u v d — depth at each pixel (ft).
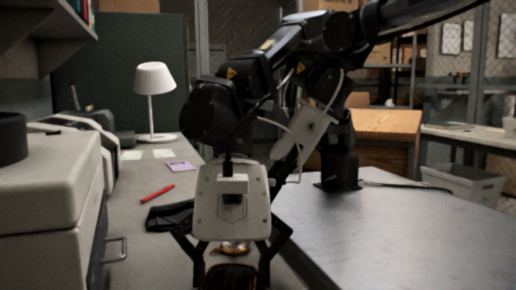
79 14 3.987
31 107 4.924
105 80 6.333
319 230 2.076
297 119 1.710
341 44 1.643
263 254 1.490
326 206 2.468
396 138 4.396
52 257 1.036
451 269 1.612
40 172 1.115
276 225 1.544
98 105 6.367
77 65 6.166
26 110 4.691
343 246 1.873
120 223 2.357
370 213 2.330
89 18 4.678
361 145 4.720
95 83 6.295
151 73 5.226
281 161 1.842
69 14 3.506
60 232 1.037
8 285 1.008
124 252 1.612
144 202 2.763
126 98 6.480
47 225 1.019
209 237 1.453
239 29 20.854
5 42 3.104
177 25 6.523
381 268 1.646
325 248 1.854
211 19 20.316
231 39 20.816
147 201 2.785
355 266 1.670
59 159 1.304
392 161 4.576
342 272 1.620
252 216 1.479
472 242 1.873
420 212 2.331
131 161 4.204
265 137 22.416
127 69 6.406
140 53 6.423
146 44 6.427
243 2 20.668
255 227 1.469
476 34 9.017
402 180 3.078
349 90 1.757
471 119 9.359
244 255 1.902
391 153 4.566
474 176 8.772
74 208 1.045
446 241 1.899
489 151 6.889
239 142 1.553
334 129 2.719
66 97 6.199
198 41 10.621
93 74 6.262
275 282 1.644
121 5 6.365
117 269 1.774
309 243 1.912
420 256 1.747
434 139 8.266
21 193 0.983
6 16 3.073
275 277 1.686
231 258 1.872
